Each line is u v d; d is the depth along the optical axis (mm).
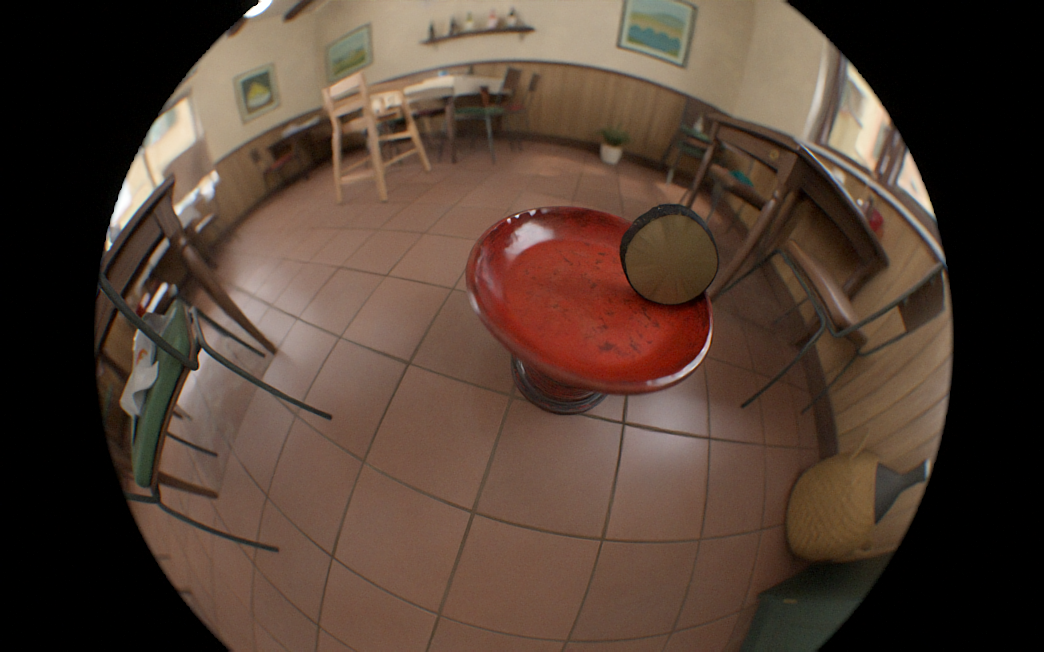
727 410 592
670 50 846
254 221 1387
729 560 323
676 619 247
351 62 1180
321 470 437
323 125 1596
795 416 563
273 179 1694
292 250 961
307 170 2193
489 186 1310
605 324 383
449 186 1308
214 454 316
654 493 470
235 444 387
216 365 520
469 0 684
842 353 444
